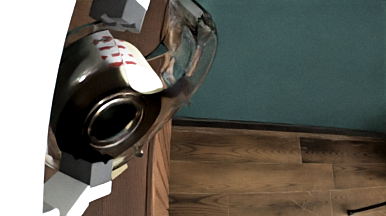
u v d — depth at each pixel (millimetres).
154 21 432
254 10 659
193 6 97
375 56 856
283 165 1464
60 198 74
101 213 316
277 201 1388
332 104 1235
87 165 82
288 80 1015
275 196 1394
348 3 627
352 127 1555
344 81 1028
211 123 1358
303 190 1450
